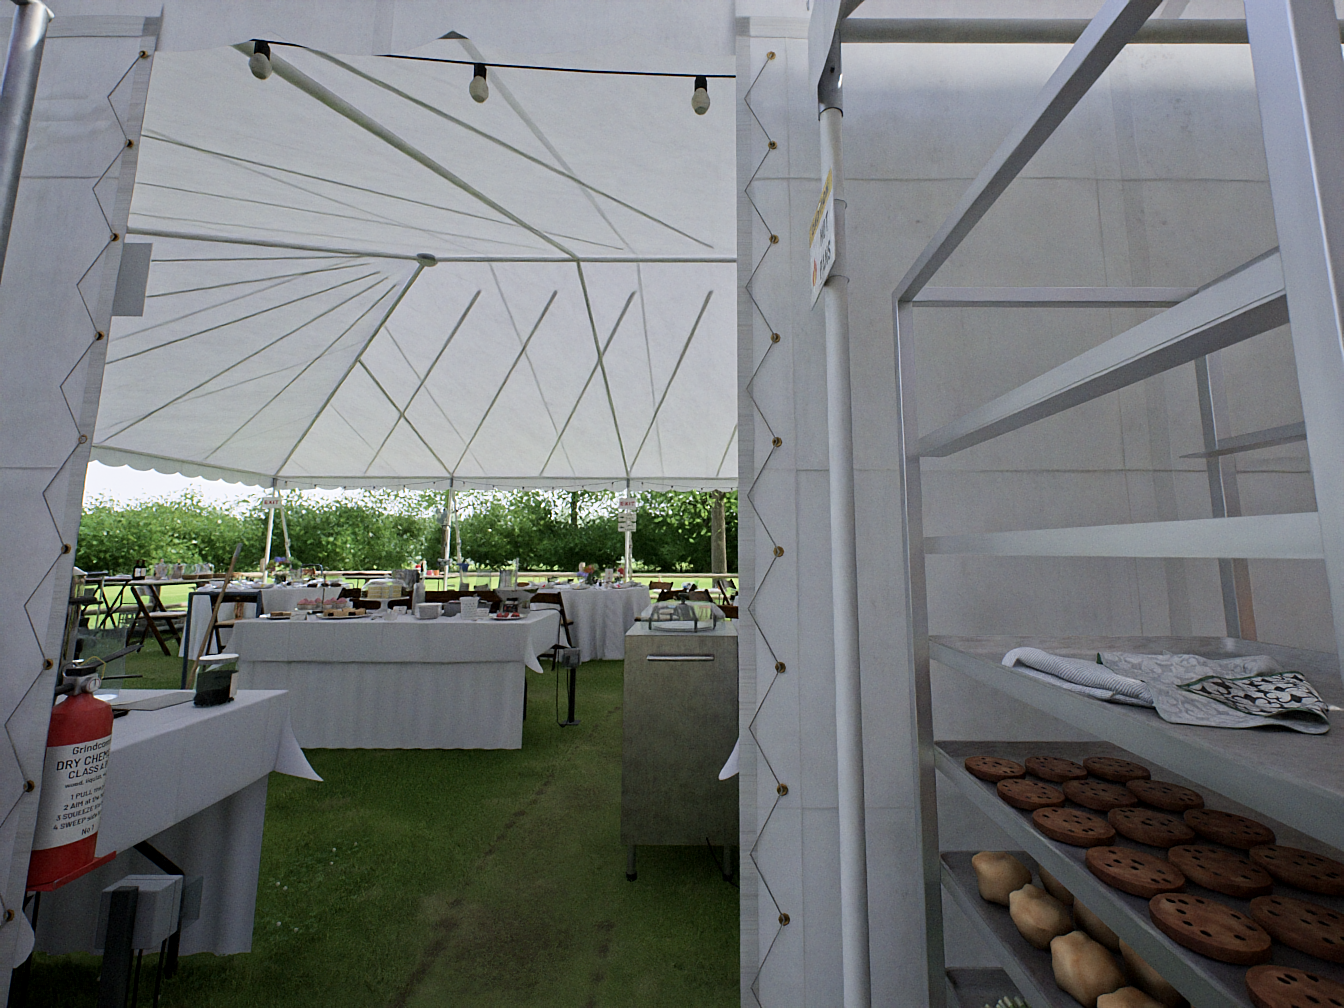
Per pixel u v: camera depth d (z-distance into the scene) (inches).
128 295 48.80
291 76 72.24
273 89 79.31
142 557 987.50
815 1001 38.60
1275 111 12.84
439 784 123.31
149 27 49.10
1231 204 46.69
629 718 90.11
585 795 118.04
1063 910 27.43
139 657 266.80
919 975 38.96
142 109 47.91
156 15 49.33
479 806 112.78
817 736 40.93
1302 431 31.31
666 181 123.72
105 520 930.83
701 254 236.61
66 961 69.30
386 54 49.30
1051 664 25.40
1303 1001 15.29
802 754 40.75
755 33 48.81
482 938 74.40
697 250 224.96
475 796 117.36
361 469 401.63
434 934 75.14
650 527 1335.48
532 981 66.72
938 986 32.25
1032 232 46.36
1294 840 24.97
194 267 201.63
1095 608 42.19
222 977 67.17
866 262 46.13
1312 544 12.96
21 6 43.54
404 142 99.02
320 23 49.52
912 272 35.05
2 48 48.98
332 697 144.93
